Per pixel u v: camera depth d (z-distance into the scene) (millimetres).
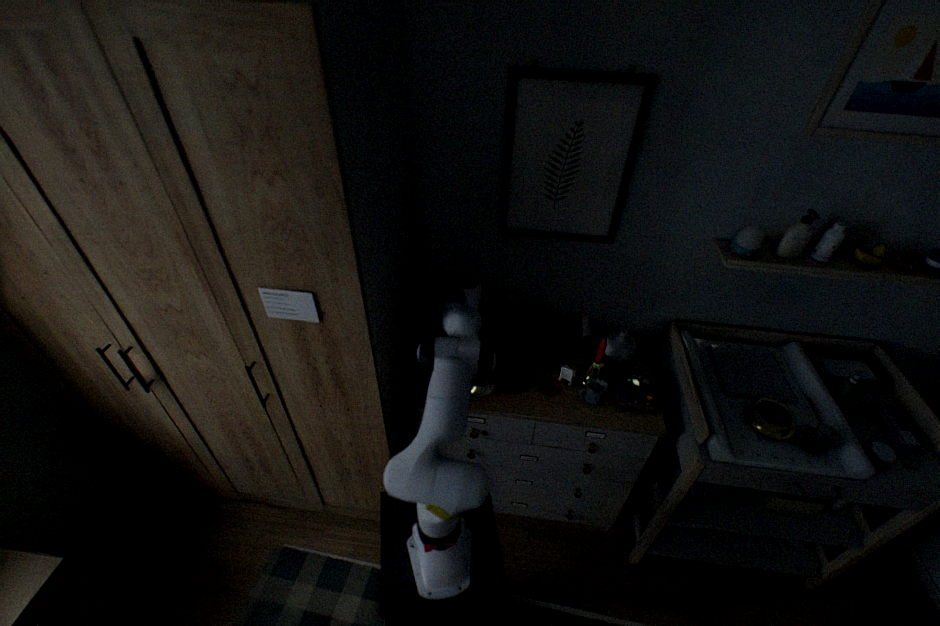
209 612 1823
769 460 1405
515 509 2060
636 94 1312
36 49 868
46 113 953
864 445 1485
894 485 1379
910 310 1678
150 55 849
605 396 1654
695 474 1502
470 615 1832
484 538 1304
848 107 1266
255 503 2168
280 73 840
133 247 1169
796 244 1453
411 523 1330
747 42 1206
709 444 1443
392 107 1246
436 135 1475
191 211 1061
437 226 1699
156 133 943
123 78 876
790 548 1959
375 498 1931
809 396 1597
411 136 1487
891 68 1195
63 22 822
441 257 1789
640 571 1997
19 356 1610
